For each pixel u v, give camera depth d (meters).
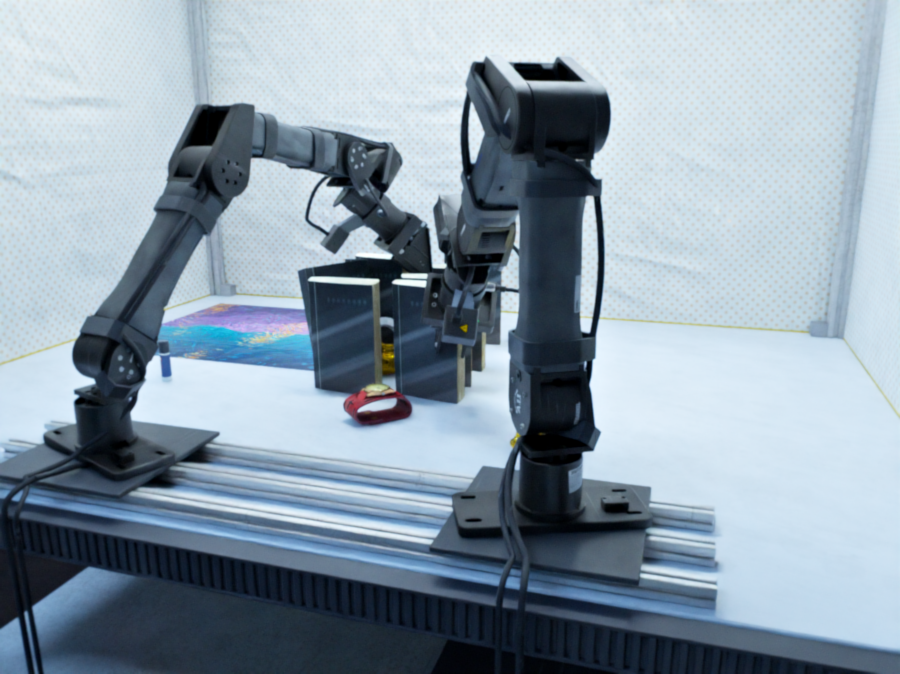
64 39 1.421
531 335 0.701
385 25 1.652
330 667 1.273
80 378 1.268
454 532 0.722
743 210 1.527
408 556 0.724
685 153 1.533
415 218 1.219
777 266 1.533
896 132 1.218
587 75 0.692
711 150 1.518
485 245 0.901
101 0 1.500
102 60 1.516
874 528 0.778
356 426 1.057
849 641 0.605
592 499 0.765
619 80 1.537
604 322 1.639
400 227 1.236
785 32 1.428
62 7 1.410
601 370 1.306
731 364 1.338
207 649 1.318
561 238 0.683
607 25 1.518
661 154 1.548
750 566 0.711
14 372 1.301
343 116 1.732
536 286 0.690
